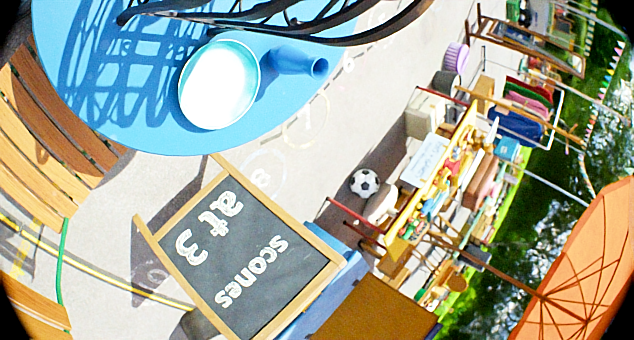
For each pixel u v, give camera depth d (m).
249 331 0.921
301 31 0.236
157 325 1.516
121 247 1.184
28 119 0.411
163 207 1.296
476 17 3.069
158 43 0.374
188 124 0.471
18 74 0.362
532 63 8.093
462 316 10.002
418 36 2.253
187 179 1.341
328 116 1.874
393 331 2.369
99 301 1.152
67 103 0.304
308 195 2.074
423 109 2.497
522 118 2.805
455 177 2.292
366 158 2.423
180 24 0.384
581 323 1.539
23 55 0.347
